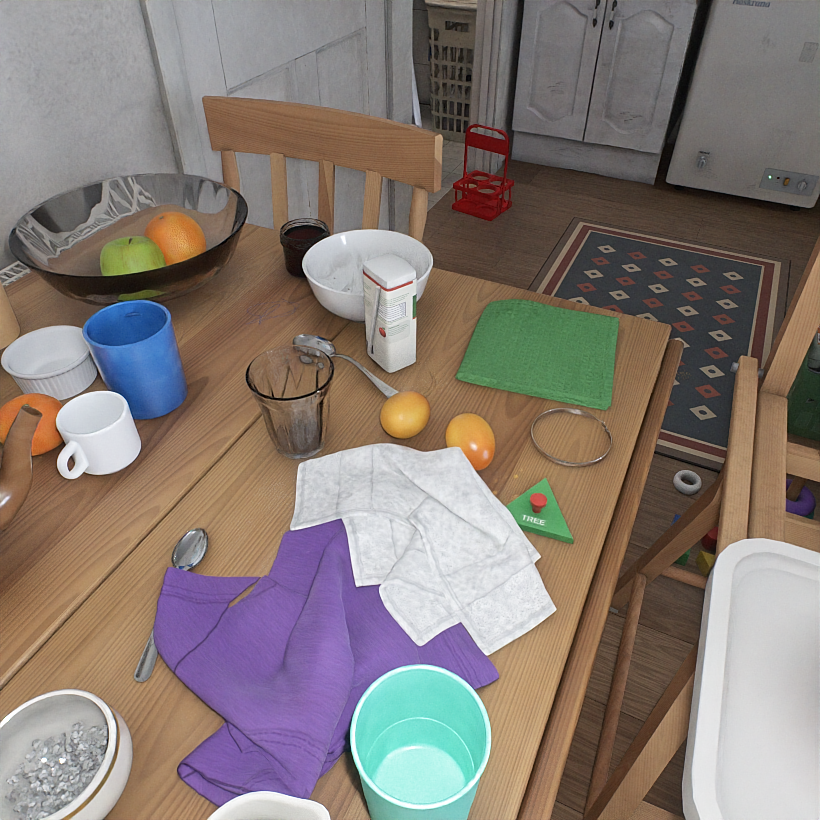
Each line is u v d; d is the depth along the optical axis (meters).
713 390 1.877
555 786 0.451
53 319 0.824
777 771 0.434
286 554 0.561
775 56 2.416
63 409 0.609
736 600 0.527
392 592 0.514
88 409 0.632
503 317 0.812
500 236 2.563
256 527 0.586
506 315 0.814
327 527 0.571
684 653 1.298
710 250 2.474
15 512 0.545
